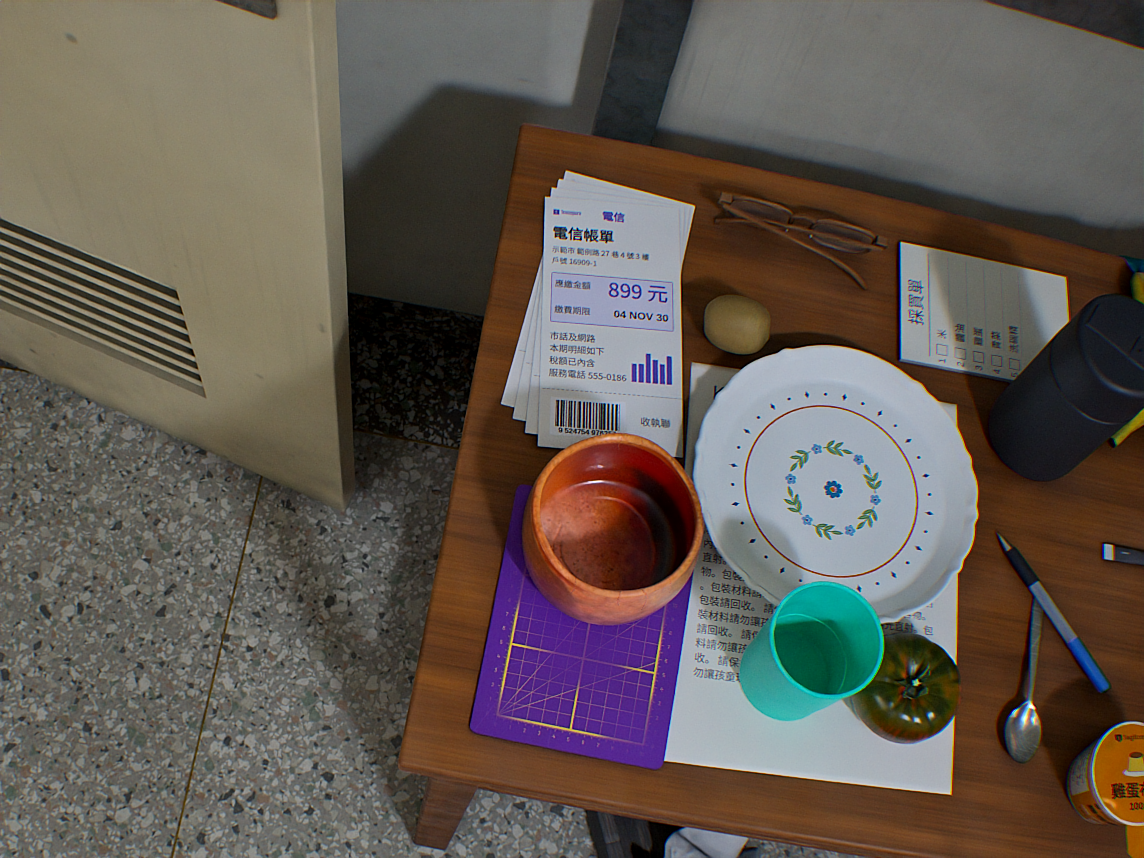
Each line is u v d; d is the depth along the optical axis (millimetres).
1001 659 910
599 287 1000
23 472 1731
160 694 1638
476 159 1371
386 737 1621
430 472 1729
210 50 900
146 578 1685
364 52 1240
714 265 1010
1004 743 890
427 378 1771
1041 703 899
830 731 895
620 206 1023
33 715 1630
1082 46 953
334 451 1511
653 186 1032
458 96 1276
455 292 1645
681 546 903
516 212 1024
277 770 1608
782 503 938
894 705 852
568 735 893
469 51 1208
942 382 979
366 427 1749
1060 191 1133
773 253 1013
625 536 922
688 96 1148
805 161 1195
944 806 877
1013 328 988
